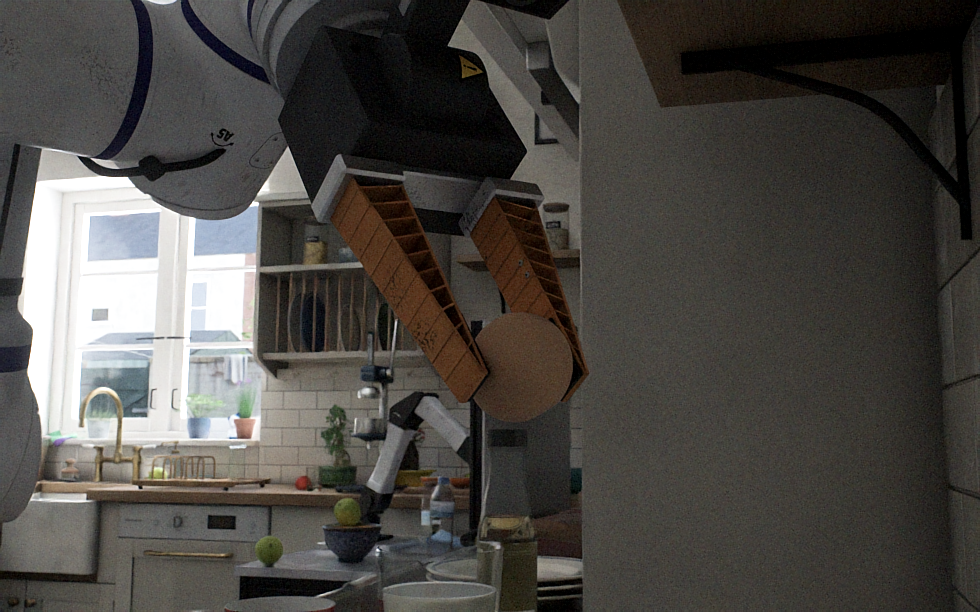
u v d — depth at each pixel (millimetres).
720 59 725
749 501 855
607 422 896
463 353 410
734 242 886
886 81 790
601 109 934
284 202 4092
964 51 668
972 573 706
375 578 1467
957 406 748
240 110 624
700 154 904
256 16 546
